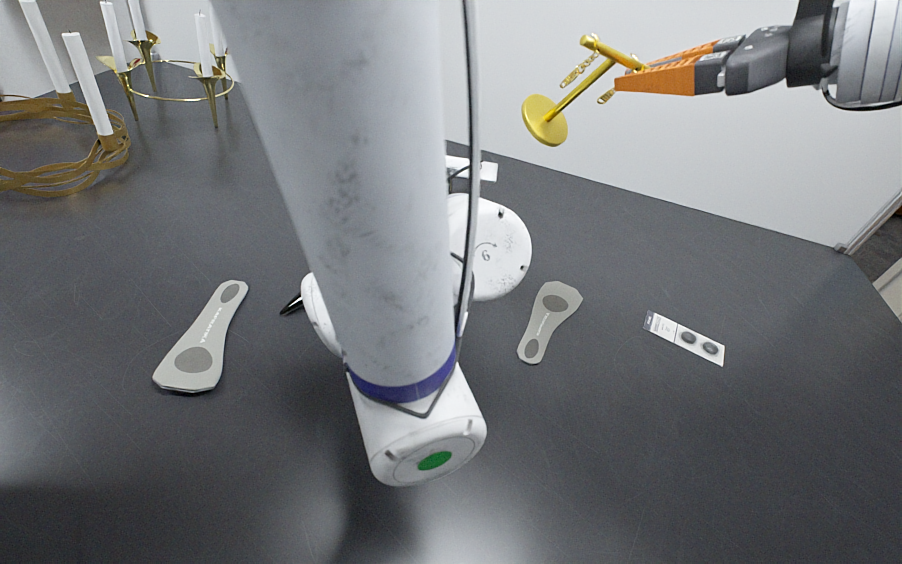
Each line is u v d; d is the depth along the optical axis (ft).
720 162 3.570
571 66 3.331
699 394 2.325
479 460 1.830
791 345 2.766
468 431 1.175
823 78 1.266
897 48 1.092
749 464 2.073
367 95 0.555
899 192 3.437
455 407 1.161
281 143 0.613
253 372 1.916
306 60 0.514
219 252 2.385
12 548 1.342
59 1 5.219
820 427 2.324
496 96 3.570
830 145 3.342
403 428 1.112
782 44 1.245
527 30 3.235
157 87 3.546
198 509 1.509
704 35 3.055
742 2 2.903
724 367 2.508
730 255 3.407
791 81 1.314
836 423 2.367
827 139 3.320
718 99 3.287
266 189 2.865
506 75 3.456
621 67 3.273
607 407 2.150
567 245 3.074
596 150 3.695
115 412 1.685
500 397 2.071
